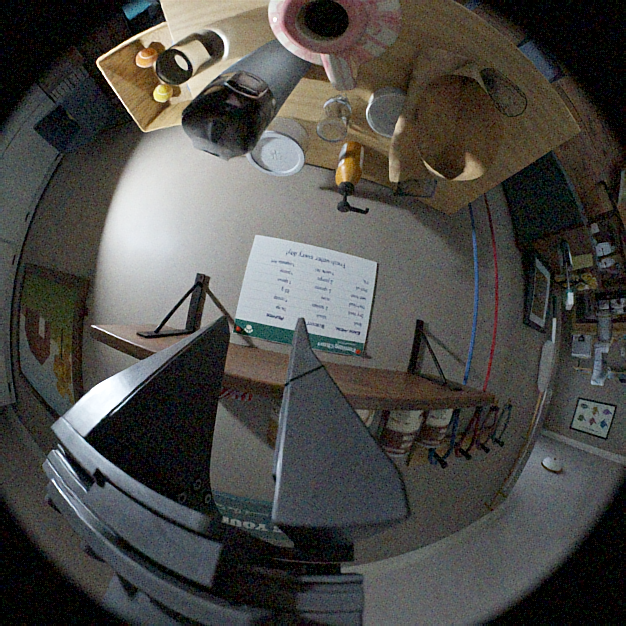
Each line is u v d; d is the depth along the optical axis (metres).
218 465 0.360
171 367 0.053
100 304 0.342
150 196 0.368
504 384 0.460
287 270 0.395
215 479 0.356
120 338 0.172
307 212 0.407
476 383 0.441
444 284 0.437
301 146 0.272
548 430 1.158
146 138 0.366
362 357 0.405
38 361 0.268
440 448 0.402
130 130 0.356
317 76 0.159
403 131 0.195
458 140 0.168
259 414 0.378
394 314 0.417
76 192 0.324
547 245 0.359
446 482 0.422
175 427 0.050
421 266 0.431
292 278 0.395
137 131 0.361
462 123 0.140
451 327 0.434
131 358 0.350
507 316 0.470
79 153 0.314
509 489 0.485
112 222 0.352
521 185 0.406
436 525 0.415
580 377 0.870
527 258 0.508
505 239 0.491
